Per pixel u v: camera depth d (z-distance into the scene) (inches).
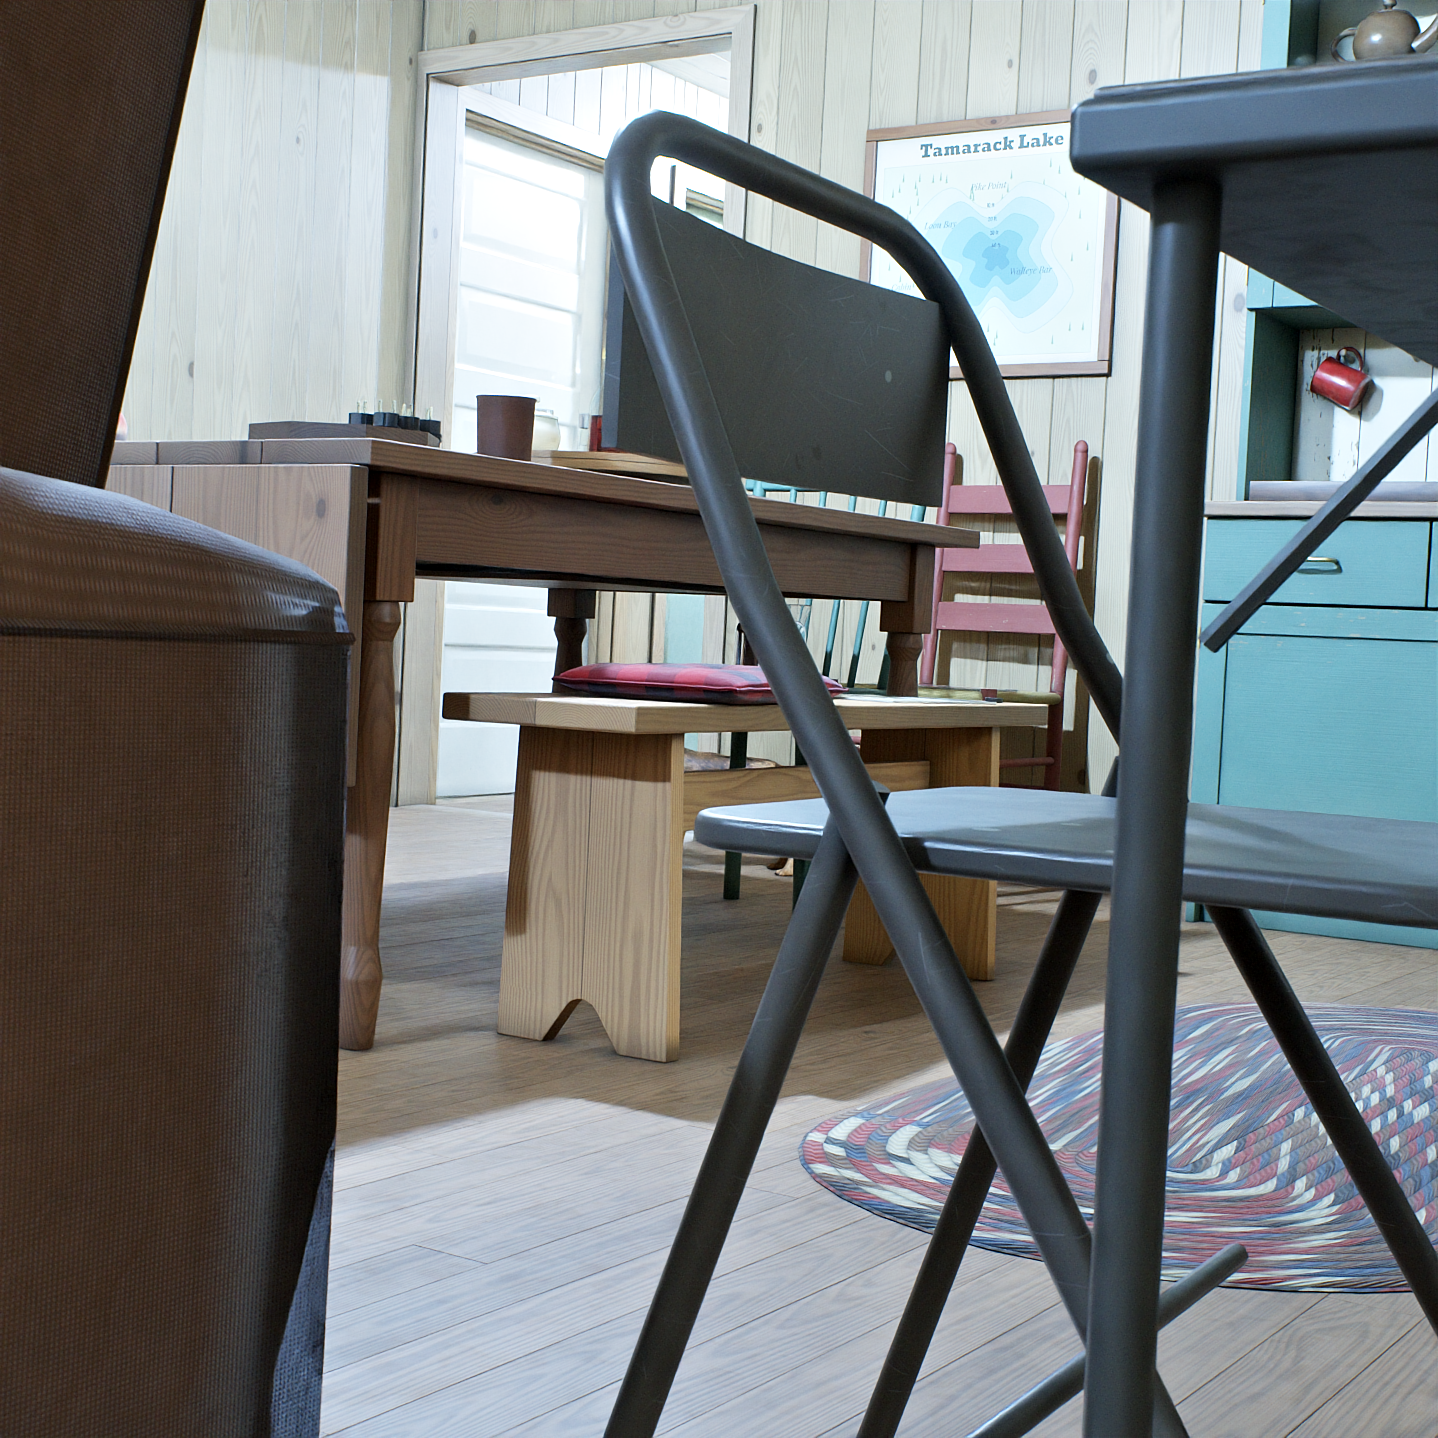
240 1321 35.84
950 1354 64.08
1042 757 191.73
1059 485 195.34
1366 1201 46.43
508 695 105.47
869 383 48.10
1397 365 180.32
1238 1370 63.99
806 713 35.77
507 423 115.42
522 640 268.11
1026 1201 33.64
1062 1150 90.09
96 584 32.65
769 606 36.30
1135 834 26.24
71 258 39.34
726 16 218.08
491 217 258.36
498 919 154.46
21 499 32.21
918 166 206.36
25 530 31.71
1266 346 178.48
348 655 37.08
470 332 256.44
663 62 275.33
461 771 259.85
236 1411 35.92
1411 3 179.58
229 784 34.92
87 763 32.47
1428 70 23.64
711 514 36.73
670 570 124.26
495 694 106.04
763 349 44.47
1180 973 144.38
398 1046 106.48
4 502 31.72
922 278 49.96
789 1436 56.85
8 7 37.91
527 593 268.56
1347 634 165.09
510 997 110.53
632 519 120.83
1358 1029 124.03
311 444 101.21
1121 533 195.43
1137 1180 26.32
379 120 236.28
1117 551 195.65
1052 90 199.00
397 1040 107.99
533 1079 100.20
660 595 285.65
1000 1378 62.20
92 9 39.37
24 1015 31.75
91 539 32.78
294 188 226.23
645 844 105.98
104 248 39.98
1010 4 201.30
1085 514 197.38
